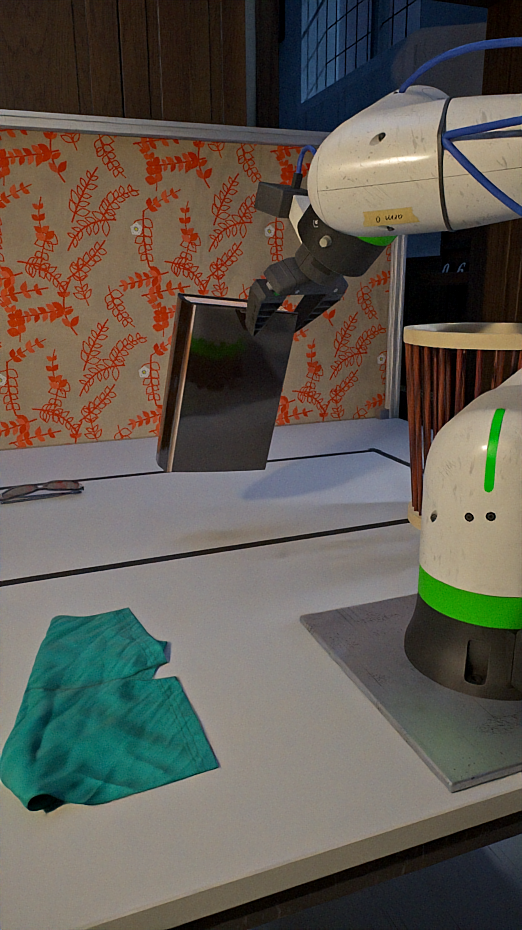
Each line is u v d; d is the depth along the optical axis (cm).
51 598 81.1
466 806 48.6
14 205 142.5
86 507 114.0
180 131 147.6
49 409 155.3
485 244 276.2
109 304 154.2
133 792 49.8
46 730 54.3
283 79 521.3
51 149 142.3
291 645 70.0
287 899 46.1
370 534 100.5
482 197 53.3
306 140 157.6
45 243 146.4
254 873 43.2
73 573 88.0
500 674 58.8
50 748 52.2
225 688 62.7
